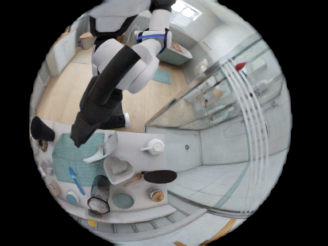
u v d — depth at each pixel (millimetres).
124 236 87
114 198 268
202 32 1473
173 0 114
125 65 98
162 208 325
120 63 93
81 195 195
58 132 238
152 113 1526
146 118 1445
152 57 176
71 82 943
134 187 349
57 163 183
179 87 2119
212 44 1440
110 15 123
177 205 387
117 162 357
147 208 323
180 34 1662
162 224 210
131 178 362
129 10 133
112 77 101
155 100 1643
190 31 1526
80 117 144
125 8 115
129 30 1436
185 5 731
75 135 141
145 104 1519
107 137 377
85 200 193
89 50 1250
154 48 208
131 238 85
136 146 430
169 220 244
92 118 149
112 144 327
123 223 184
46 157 140
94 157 285
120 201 281
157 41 231
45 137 134
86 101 129
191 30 1486
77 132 149
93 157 283
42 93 482
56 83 737
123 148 397
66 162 222
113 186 306
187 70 2343
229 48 1055
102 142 356
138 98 1492
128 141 420
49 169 114
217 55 1389
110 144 329
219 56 1346
